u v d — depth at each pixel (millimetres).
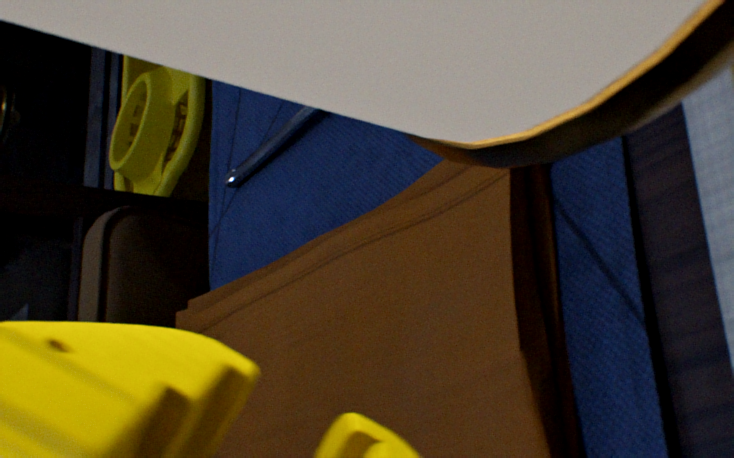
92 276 636
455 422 340
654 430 287
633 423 295
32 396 58
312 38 79
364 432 79
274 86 90
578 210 330
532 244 340
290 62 83
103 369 65
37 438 54
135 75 1865
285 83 89
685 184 299
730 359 276
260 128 549
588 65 84
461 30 79
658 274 302
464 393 339
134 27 79
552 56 83
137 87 1693
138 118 1728
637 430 293
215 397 79
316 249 436
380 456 76
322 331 424
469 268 345
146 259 650
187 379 70
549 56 83
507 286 325
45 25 82
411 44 80
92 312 625
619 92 87
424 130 100
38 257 3760
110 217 648
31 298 3735
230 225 559
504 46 81
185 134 1539
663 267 301
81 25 80
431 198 375
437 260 365
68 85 3838
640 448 291
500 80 85
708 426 279
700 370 284
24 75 4471
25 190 680
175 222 681
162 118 1591
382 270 395
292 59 82
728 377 276
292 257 469
